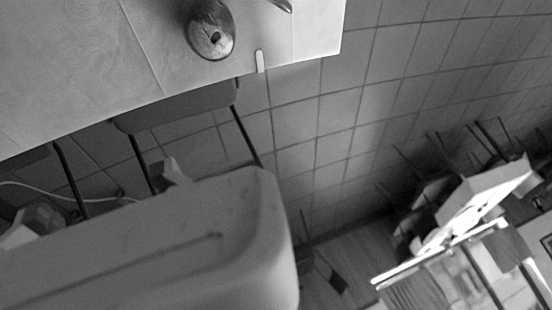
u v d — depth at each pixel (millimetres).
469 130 2266
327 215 2623
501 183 1889
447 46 1275
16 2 207
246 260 79
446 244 2883
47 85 278
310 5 345
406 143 2042
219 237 96
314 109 1331
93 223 98
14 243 110
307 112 1329
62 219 133
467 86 1666
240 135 1266
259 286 80
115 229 96
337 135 1613
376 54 1160
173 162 131
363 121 1590
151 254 90
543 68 1809
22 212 116
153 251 91
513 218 3400
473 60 1448
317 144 1610
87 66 284
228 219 96
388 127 1753
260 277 78
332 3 355
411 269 3202
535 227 3415
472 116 2060
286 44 386
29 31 229
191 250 94
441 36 1199
